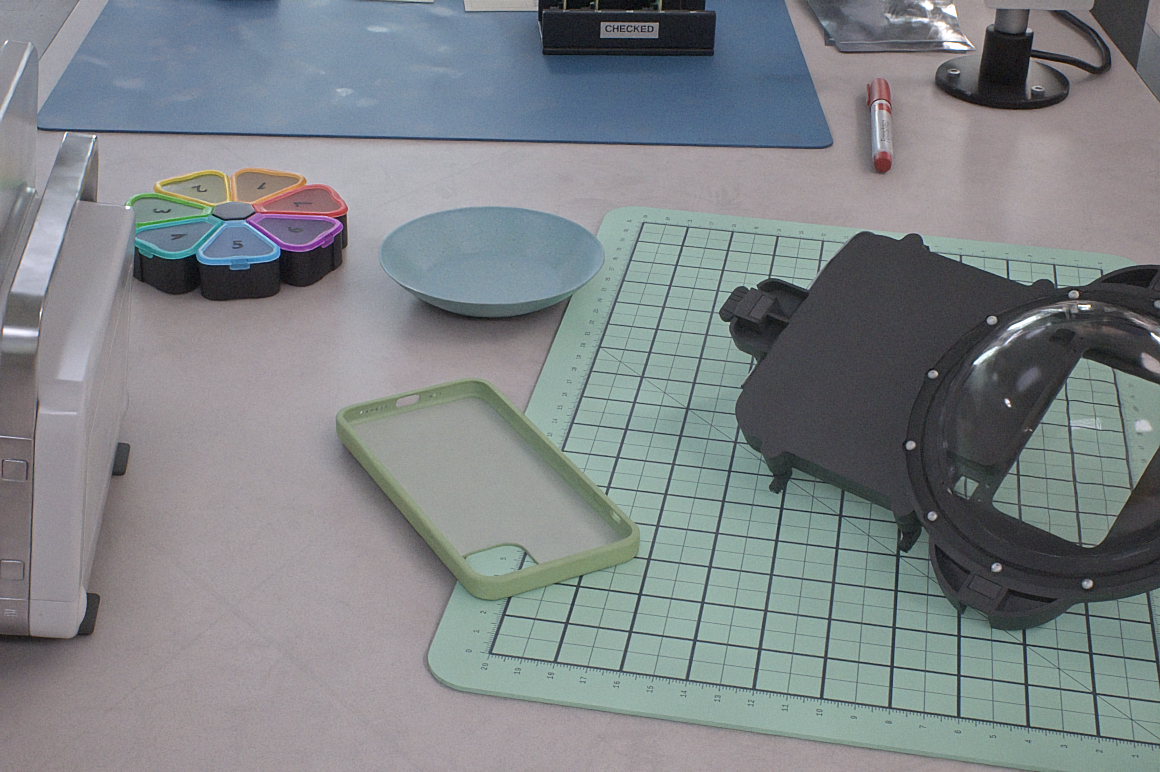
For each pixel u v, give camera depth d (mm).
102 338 708
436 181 1125
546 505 818
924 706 709
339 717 697
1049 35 1390
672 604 760
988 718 704
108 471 797
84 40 1312
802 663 730
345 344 946
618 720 700
